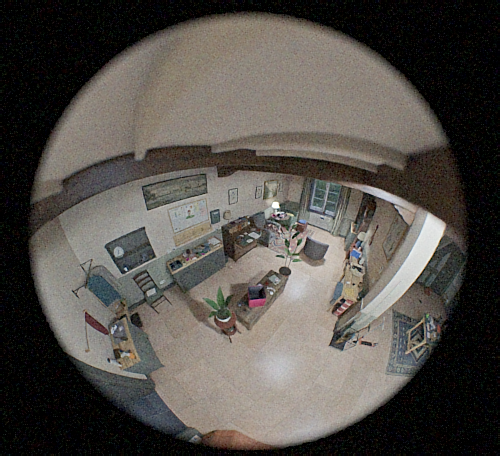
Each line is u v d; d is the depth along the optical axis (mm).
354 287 1783
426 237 407
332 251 3988
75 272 615
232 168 2299
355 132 237
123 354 558
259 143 573
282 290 2580
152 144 443
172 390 644
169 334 1624
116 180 427
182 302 2337
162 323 1789
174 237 2407
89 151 143
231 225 3373
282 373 1142
